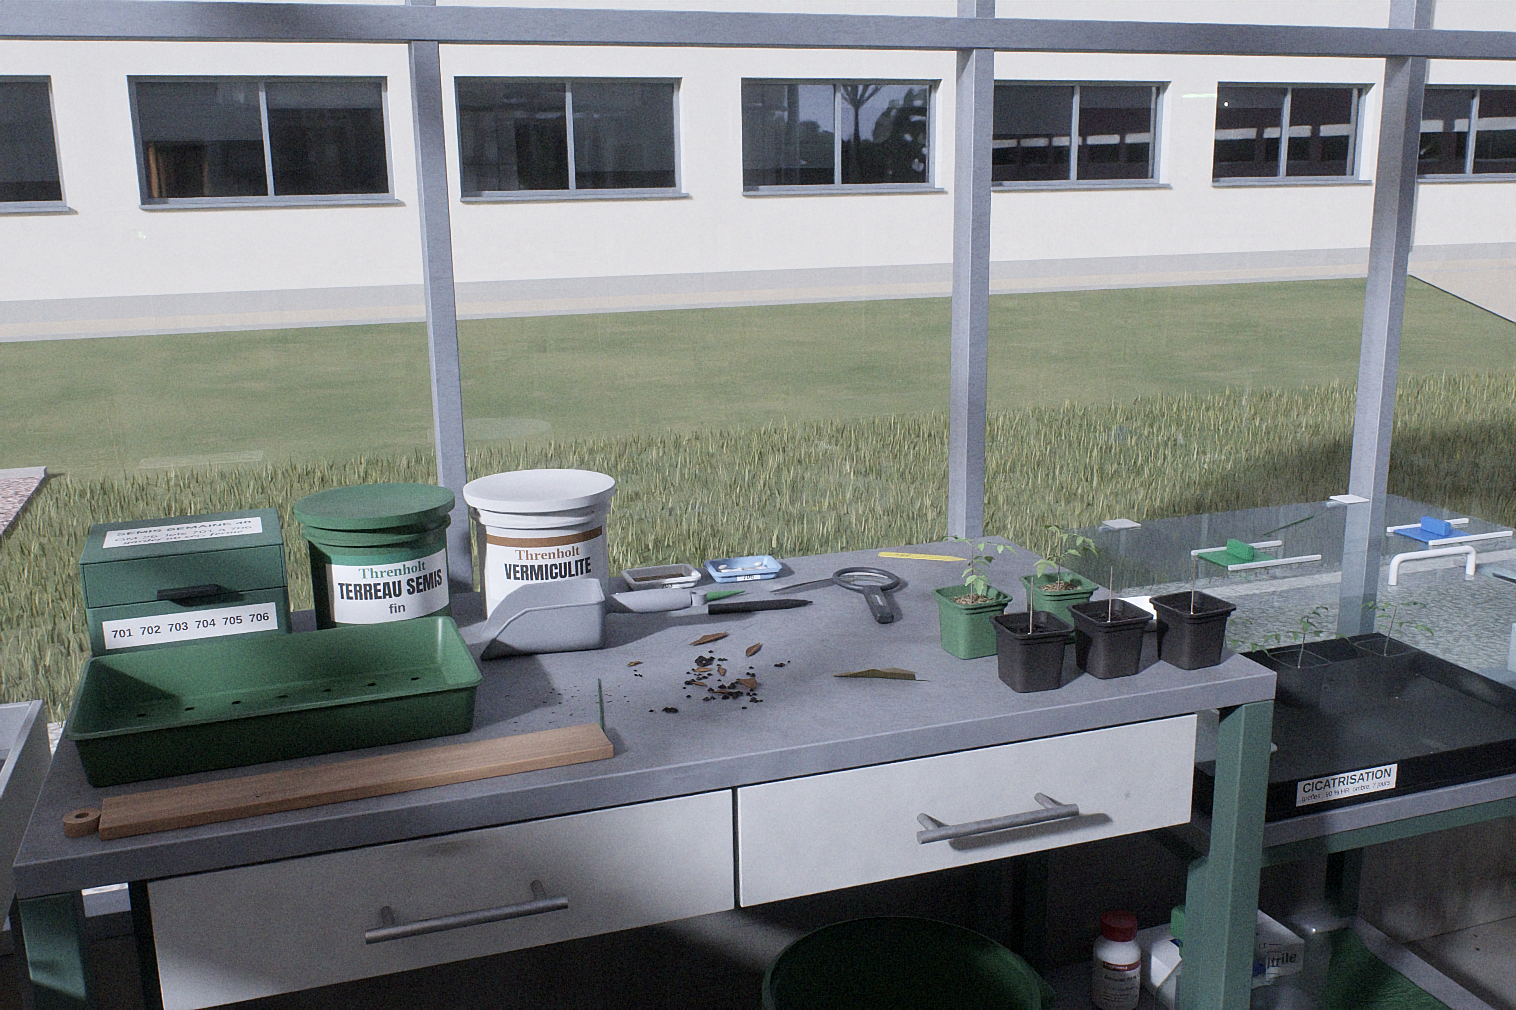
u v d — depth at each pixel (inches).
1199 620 56.24
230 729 48.38
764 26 70.65
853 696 54.83
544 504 61.85
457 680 55.13
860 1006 73.61
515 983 77.39
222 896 44.68
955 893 85.81
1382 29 82.71
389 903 46.58
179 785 47.65
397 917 46.78
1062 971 86.16
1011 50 76.48
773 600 65.64
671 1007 81.01
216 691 55.57
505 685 56.56
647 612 61.51
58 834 44.18
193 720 47.65
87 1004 43.88
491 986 76.96
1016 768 53.69
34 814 45.60
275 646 56.22
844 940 72.69
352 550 60.06
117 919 69.83
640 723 52.47
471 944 47.88
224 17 62.59
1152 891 90.94
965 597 59.91
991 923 82.31
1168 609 56.85
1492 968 96.69
